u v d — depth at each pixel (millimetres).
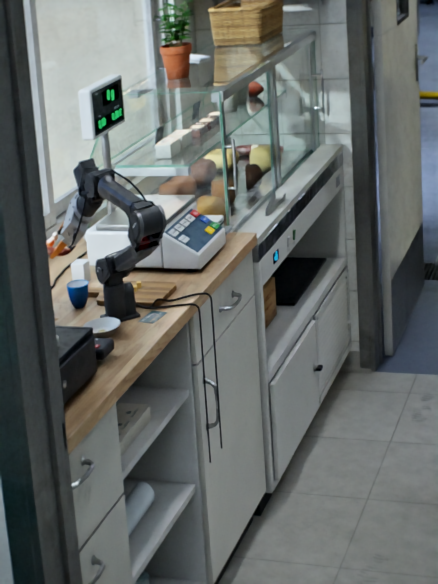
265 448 4246
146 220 3089
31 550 2309
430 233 7268
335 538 4158
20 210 2200
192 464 3643
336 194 5257
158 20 5040
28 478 2268
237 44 4786
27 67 2213
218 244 3845
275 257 4259
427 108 10664
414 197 6052
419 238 6211
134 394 3580
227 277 3817
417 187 6134
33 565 2317
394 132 5509
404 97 5742
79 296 3478
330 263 5257
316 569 3988
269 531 4245
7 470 2280
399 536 4127
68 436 2713
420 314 6044
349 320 5373
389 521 4226
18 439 2252
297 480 4571
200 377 3594
